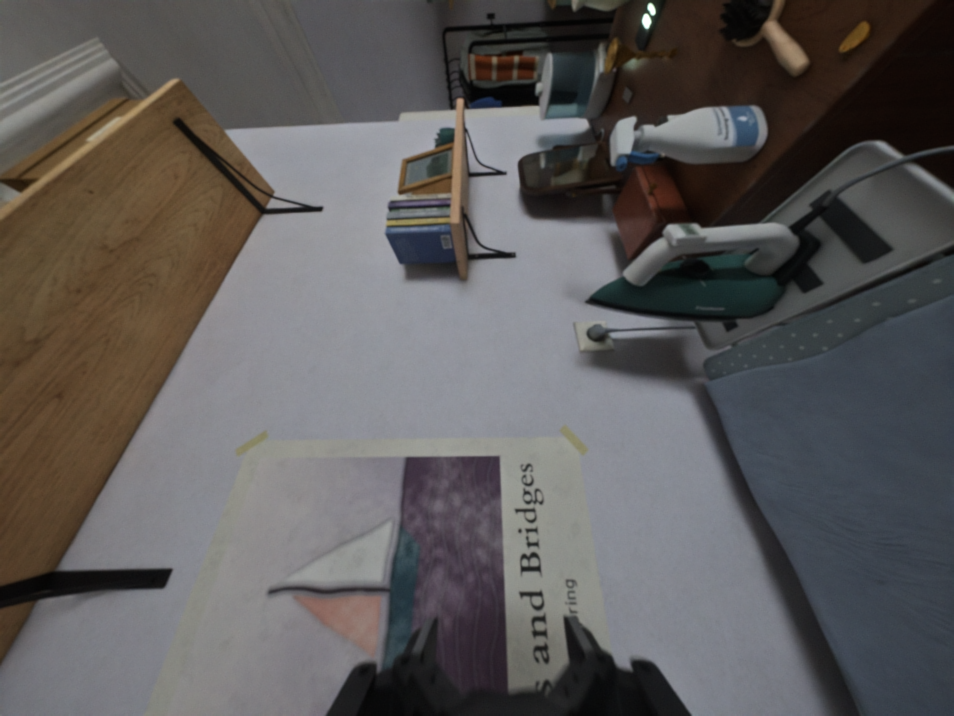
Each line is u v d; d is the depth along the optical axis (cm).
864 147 27.6
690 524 42.1
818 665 34.5
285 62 195.8
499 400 52.5
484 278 67.7
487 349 58.0
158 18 119.9
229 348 60.2
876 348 26.4
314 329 61.9
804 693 33.4
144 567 41.6
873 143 26.6
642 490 44.5
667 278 36.4
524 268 68.9
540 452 47.7
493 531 42.3
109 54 101.9
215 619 38.4
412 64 212.3
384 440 49.5
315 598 39.2
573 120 105.4
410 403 52.8
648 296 38.1
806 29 32.1
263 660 36.3
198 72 136.2
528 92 185.5
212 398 54.6
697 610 37.3
